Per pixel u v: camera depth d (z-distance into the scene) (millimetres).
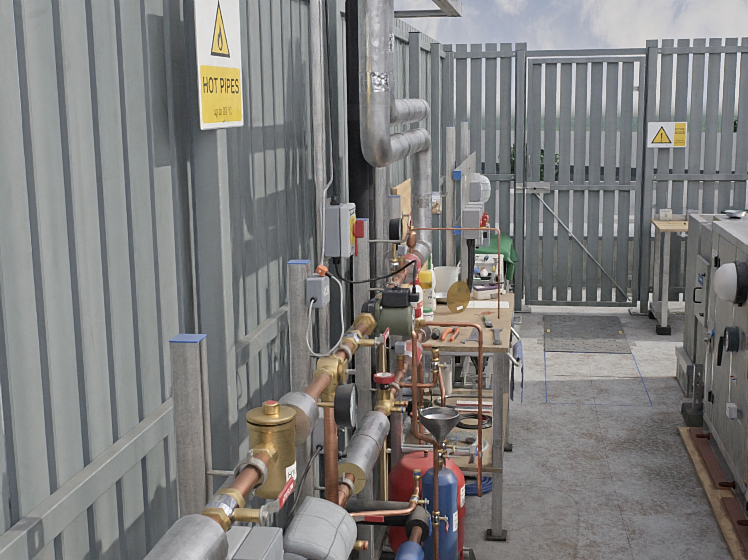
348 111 3079
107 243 1765
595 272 8103
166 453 2083
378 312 2401
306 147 3286
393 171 5320
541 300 8199
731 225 4797
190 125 2196
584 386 6086
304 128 3254
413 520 2583
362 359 2852
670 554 3834
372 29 2418
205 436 1447
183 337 1411
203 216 2120
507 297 4808
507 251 7256
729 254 4521
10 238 1435
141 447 1852
